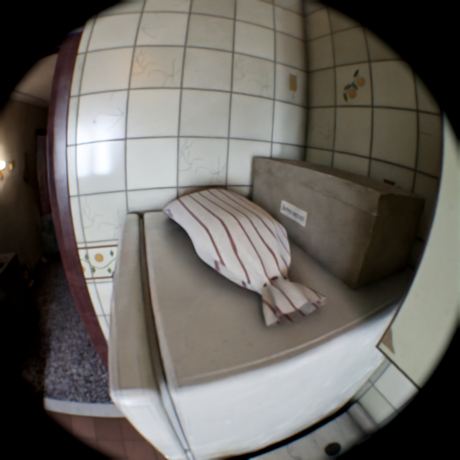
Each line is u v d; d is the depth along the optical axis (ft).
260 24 1.685
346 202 1.053
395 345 0.560
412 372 0.449
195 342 0.740
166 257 1.302
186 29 1.538
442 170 0.388
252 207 1.413
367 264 0.994
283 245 1.197
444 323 0.376
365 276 1.030
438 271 0.429
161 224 1.786
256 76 1.964
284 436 1.414
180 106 1.892
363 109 1.546
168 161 2.061
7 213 5.964
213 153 2.171
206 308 0.919
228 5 1.485
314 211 1.331
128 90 1.666
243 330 0.807
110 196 1.994
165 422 0.606
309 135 2.357
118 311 0.847
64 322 6.028
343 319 0.840
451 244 0.383
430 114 0.905
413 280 0.524
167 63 1.661
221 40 1.691
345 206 1.070
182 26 1.506
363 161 1.708
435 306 0.425
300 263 1.304
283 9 1.623
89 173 1.840
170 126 1.936
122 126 1.786
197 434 0.726
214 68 1.815
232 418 0.722
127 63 1.535
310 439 1.434
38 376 3.689
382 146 1.464
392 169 1.418
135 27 1.363
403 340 0.530
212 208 1.322
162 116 1.873
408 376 0.459
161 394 0.580
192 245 1.467
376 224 0.906
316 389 0.895
